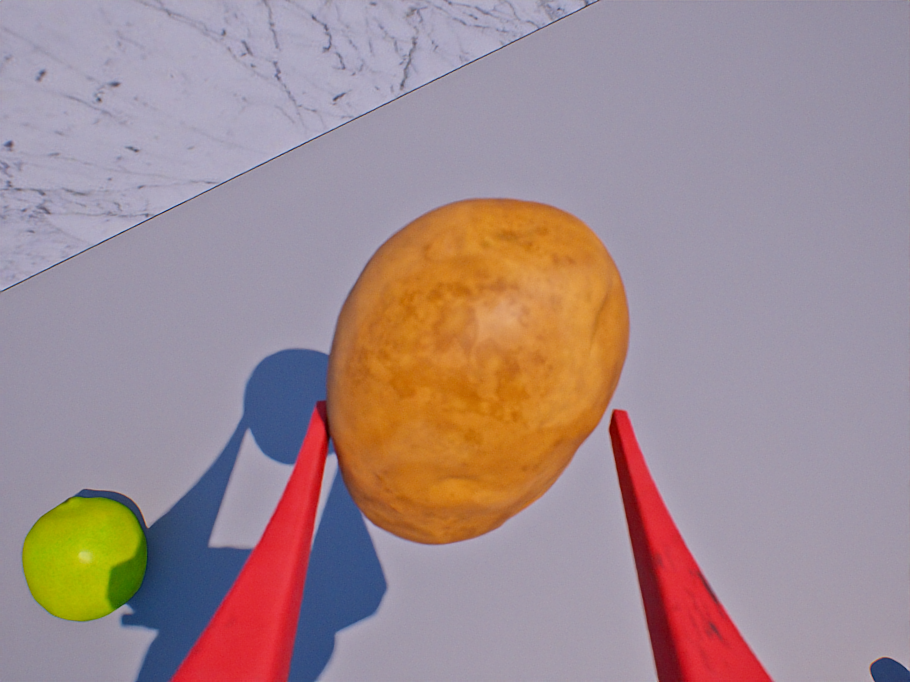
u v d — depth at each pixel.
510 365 0.146
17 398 0.536
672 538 0.158
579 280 0.150
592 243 0.157
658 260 0.556
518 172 0.592
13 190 0.503
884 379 0.512
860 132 0.592
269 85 0.545
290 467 0.507
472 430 0.152
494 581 0.472
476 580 0.473
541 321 0.146
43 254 0.564
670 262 0.555
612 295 0.164
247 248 0.576
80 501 0.452
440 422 0.151
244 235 0.581
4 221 0.520
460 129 0.611
